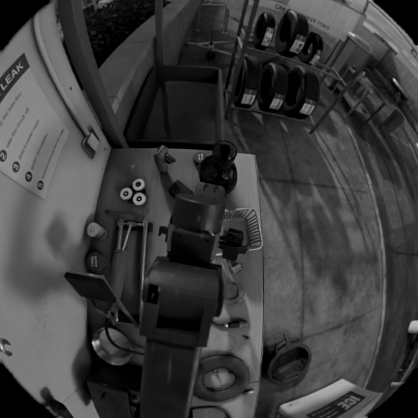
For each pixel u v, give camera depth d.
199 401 0.410
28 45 0.105
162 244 0.599
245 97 1.601
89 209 0.557
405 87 3.497
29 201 0.267
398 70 3.415
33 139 0.251
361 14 1.106
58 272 0.363
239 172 0.724
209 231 0.196
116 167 0.671
